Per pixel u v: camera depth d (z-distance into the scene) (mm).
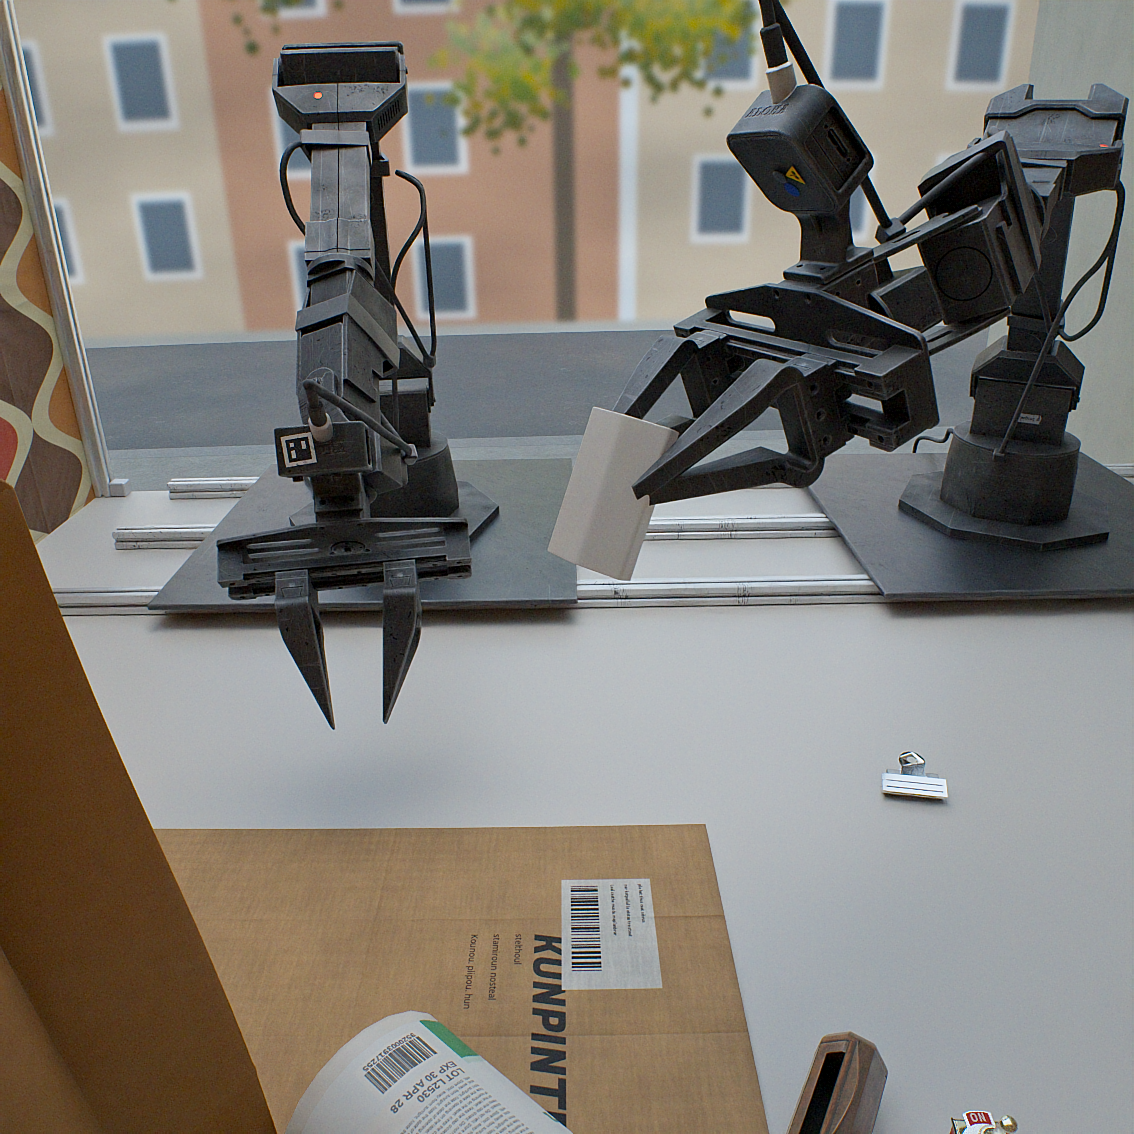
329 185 645
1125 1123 375
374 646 765
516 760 621
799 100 348
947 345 428
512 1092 323
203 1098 332
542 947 469
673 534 952
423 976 453
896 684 697
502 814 571
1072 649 738
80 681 249
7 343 926
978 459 891
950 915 486
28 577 232
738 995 439
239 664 741
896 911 491
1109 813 556
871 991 444
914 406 350
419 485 885
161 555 944
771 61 350
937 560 838
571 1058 410
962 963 457
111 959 291
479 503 965
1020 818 555
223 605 784
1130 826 544
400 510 885
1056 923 478
